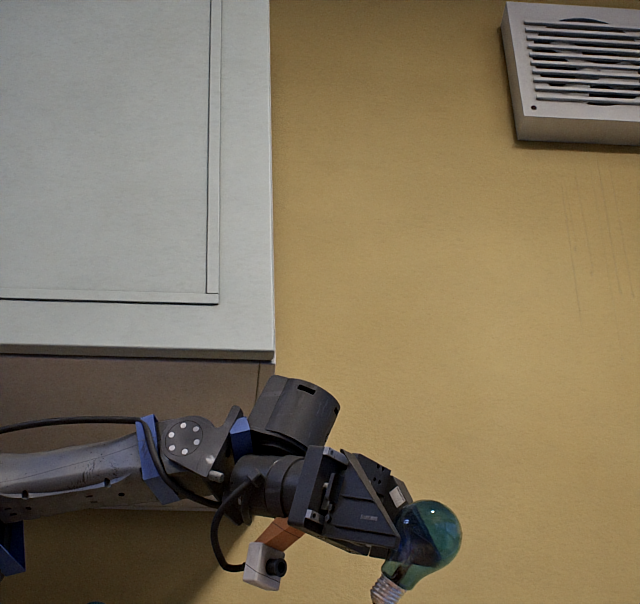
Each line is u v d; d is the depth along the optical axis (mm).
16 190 1642
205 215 1645
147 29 1794
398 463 1867
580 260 2069
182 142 1700
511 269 2050
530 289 2034
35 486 1503
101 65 1756
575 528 1837
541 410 1928
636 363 1982
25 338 1537
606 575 1804
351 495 1352
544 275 2049
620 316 2022
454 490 1853
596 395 1948
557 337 1994
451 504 1841
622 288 2049
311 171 2114
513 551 1812
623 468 1890
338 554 1790
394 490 1411
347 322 1978
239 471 1448
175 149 1694
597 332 2004
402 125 2177
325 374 1930
